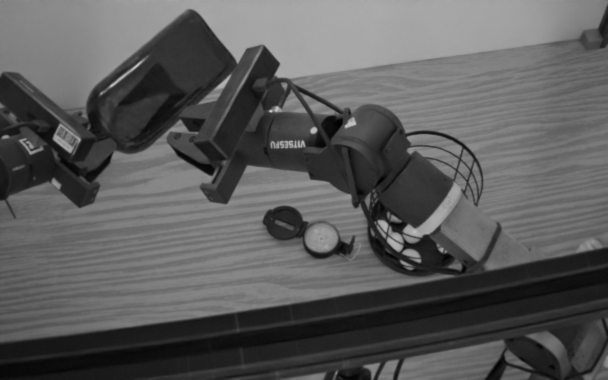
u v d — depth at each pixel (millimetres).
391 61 1523
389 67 1526
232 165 859
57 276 1294
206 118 915
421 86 1501
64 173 882
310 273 1297
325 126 831
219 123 807
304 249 1321
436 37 1489
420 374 1200
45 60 1366
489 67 1524
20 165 844
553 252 1310
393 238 1218
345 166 779
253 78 846
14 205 1367
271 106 915
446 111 1470
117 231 1340
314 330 428
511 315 424
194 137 901
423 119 1461
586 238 1323
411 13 1426
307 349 415
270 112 867
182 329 422
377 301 430
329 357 418
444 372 1201
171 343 420
